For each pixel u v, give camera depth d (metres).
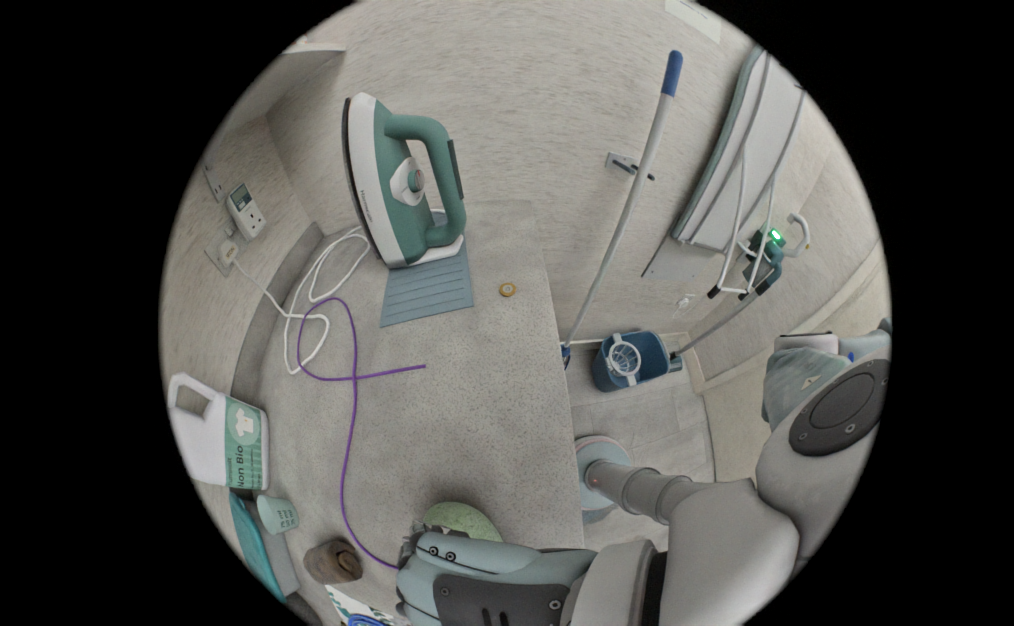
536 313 0.264
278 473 0.104
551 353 0.238
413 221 0.241
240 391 0.113
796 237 0.296
